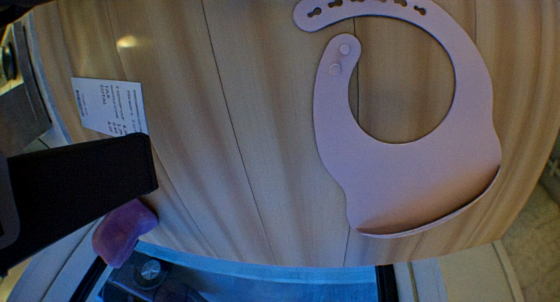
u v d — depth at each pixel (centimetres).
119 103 19.8
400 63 13.4
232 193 23.9
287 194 22.4
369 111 16.0
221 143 20.3
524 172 14.6
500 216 19.1
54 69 18.8
